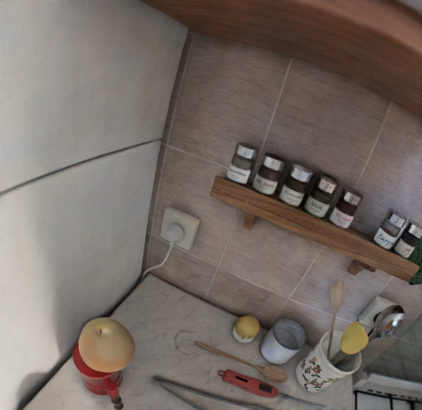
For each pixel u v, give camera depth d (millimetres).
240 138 460
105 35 229
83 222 351
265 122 431
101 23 212
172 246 628
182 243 580
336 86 357
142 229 576
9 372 242
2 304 223
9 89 155
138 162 441
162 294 635
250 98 422
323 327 560
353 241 359
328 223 367
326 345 505
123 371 415
